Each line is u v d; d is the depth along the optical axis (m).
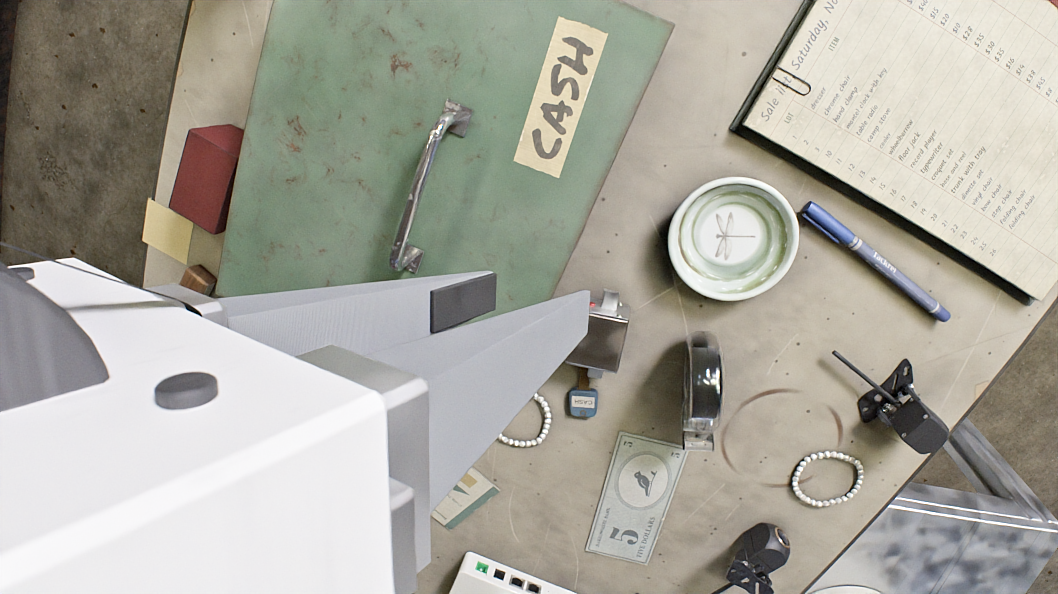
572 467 0.505
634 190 0.415
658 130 0.398
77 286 0.084
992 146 0.352
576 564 0.544
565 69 0.307
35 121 1.329
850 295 0.415
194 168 0.407
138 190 1.343
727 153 0.396
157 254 0.501
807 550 0.498
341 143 0.341
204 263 0.495
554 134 0.320
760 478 0.479
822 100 0.361
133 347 0.062
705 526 0.505
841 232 0.390
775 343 0.437
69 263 0.098
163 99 1.250
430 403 0.087
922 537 0.545
